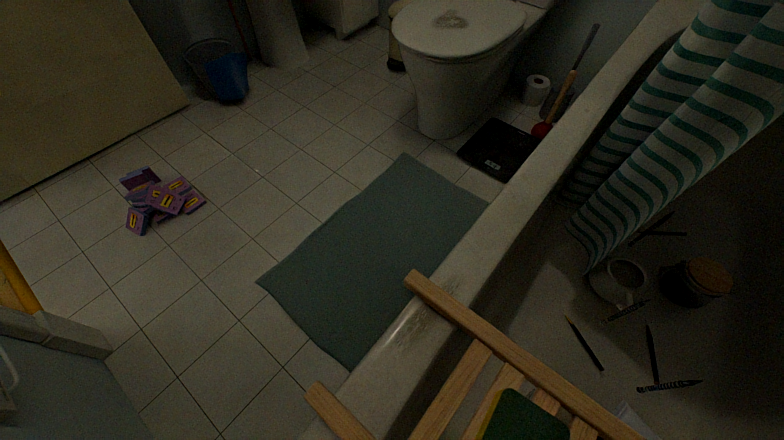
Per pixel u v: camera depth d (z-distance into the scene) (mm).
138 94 1295
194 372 861
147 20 1293
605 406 706
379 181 1218
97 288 992
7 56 982
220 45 1443
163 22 1337
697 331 794
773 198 889
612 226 665
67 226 1118
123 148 1328
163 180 1232
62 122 1167
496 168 1227
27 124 1100
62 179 1237
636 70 682
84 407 674
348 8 1632
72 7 1032
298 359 878
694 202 1004
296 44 1586
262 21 1476
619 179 609
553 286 860
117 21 1123
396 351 369
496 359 760
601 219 681
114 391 804
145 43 1218
